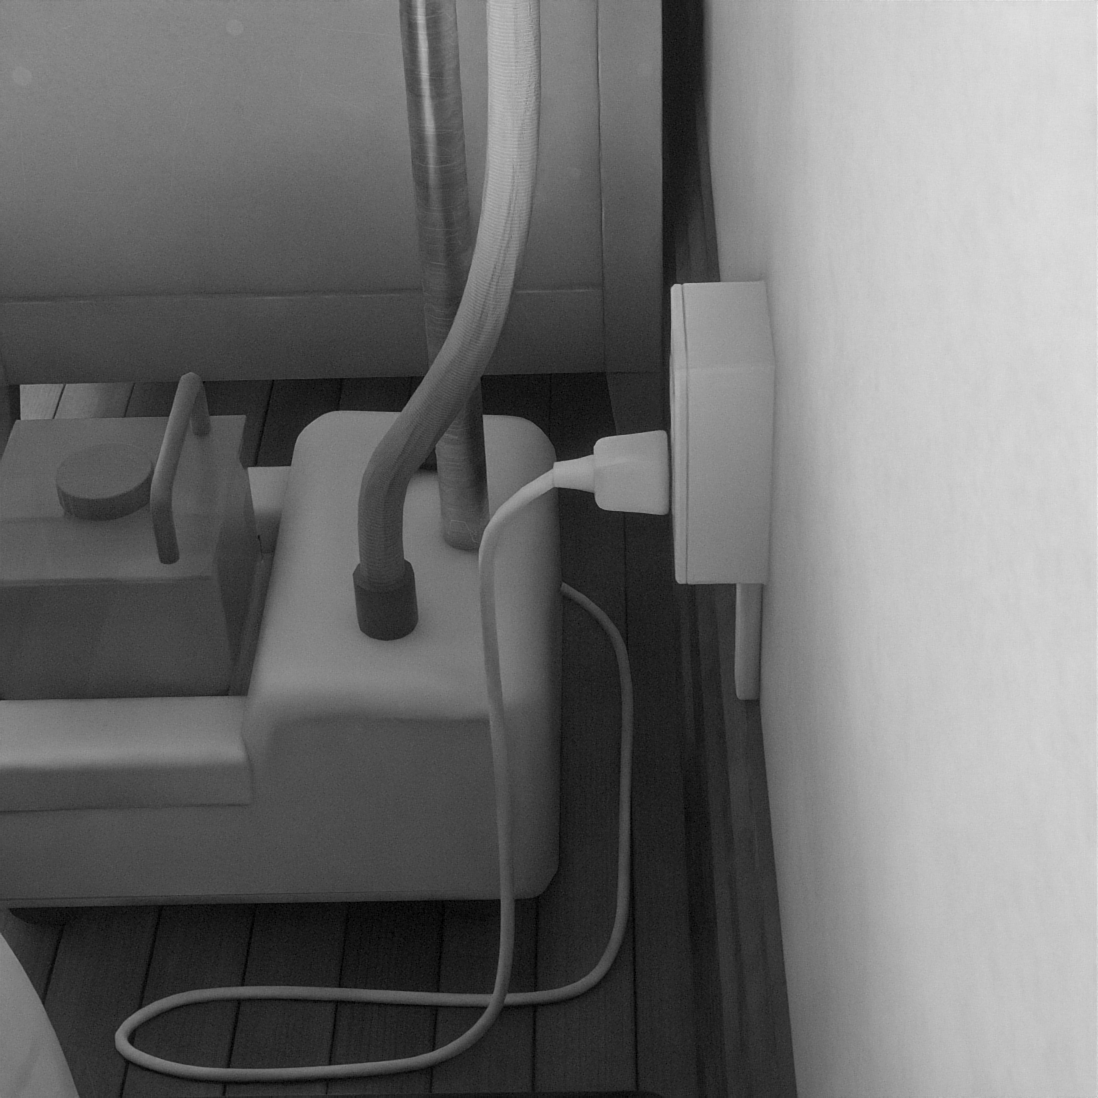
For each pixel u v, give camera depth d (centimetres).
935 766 45.2
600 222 150.4
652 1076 120.0
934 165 43.7
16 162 148.3
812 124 70.3
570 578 155.3
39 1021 83.2
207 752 118.6
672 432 93.4
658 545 157.9
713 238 139.1
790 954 87.3
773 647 93.2
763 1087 87.9
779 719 90.5
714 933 113.9
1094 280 29.3
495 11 95.6
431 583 122.5
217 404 174.9
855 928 61.9
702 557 95.2
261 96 145.0
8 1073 80.7
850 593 61.2
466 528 124.1
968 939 41.3
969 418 39.9
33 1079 82.1
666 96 167.8
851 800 62.2
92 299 154.4
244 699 121.9
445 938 128.5
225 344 156.3
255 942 128.8
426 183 110.8
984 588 38.6
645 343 155.4
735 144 115.2
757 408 90.3
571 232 150.9
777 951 91.3
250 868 123.2
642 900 130.3
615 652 148.6
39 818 121.6
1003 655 36.8
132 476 123.0
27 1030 82.2
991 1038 39.0
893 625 51.7
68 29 142.4
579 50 142.7
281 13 141.4
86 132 146.9
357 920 129.9
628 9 140.1
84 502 121.6
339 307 154.2
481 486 122.9
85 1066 122.1
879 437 53.7
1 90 145.1
